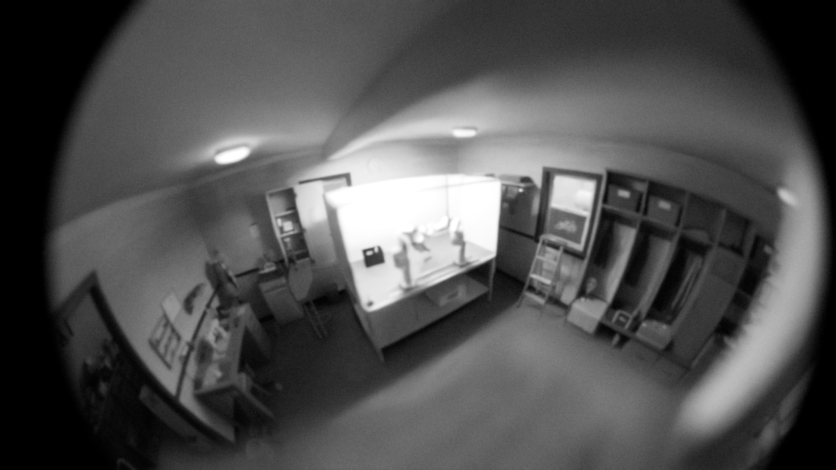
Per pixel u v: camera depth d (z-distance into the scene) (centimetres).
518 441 19.2
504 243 354.3
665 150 114.9
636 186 157.5
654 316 161.3
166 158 41.3
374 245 278.5
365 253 252.7
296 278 226.9
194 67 12.2
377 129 71.4
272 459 14.1
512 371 29.5
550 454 16.5
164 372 49.3
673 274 129.7
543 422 20.9
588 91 22.4
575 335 34.6
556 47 17.2
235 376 105.9
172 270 101.3
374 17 24.8
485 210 267.9
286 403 154.5
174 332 80.0
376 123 70.8
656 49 7.2
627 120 79.7
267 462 13.3
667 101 13.5
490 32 23.2
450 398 26.3
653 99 15.4
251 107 50.0
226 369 108.1
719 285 74.5
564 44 16.1
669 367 116.4
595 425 18.0
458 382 28.7
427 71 39.1
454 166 392.6
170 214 105.0
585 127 133.4
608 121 95.7
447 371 31.1
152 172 40.4
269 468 12.6
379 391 184.1
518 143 270.2
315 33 24.9
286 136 122.3
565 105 85.7
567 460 15.0
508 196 286.3
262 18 13.0
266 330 233.6
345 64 43.7
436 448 19.5
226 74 22.9
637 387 20.8
